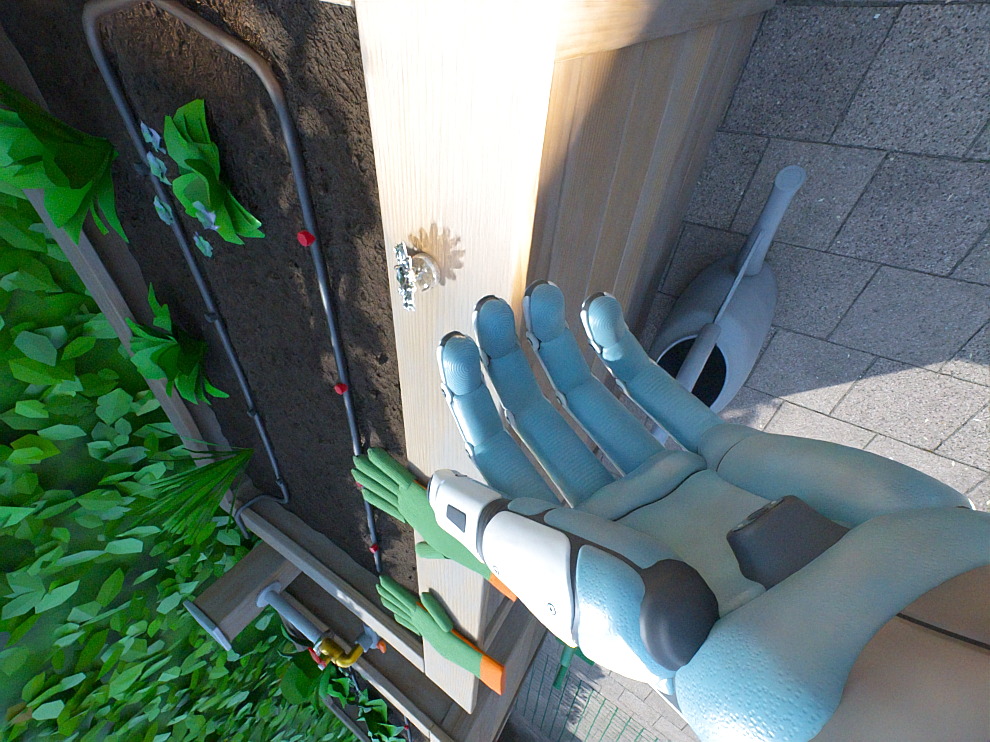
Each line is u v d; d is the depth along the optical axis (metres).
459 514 0.135
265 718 2.001
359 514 0.840
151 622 1.310
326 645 1.095
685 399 0.149
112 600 1.184
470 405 0.156
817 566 0.080
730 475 0.117
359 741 3.223
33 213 0.765
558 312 0.147
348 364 0.571
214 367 0.842
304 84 0.370
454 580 0.584
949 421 0.909
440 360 0.146
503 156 0.239
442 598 0.642
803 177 0.542
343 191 0.415
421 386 0.395
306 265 0.510
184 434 0.951
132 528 1.072
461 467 0.430
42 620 1.068
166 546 1.176
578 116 0.354
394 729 1.648
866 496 0.089
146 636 1.317
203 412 0.975
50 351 0.839
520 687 2.137
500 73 0.220
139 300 0.796
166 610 1.255
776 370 1.021
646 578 0.084
